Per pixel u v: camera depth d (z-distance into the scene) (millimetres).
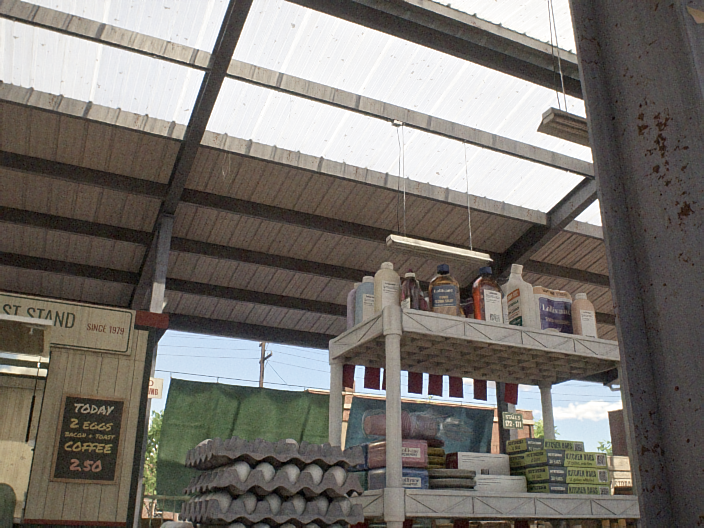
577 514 1728
